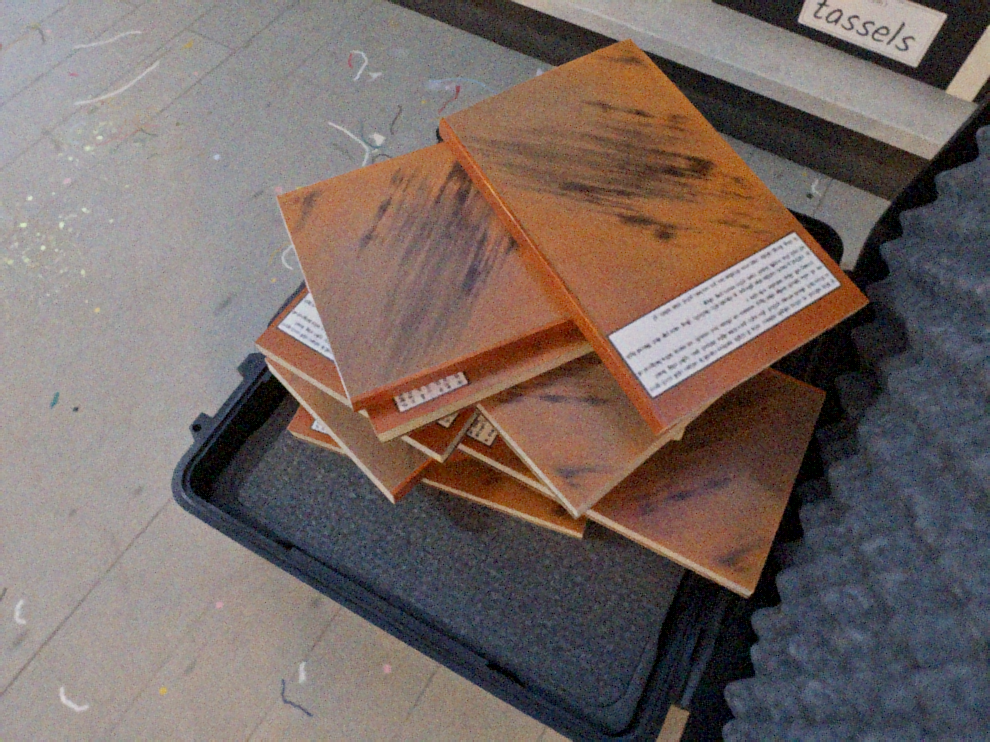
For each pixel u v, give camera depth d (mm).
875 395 411
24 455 561
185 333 619
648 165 389
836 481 374
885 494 319
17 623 497
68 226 680
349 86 779
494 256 378
